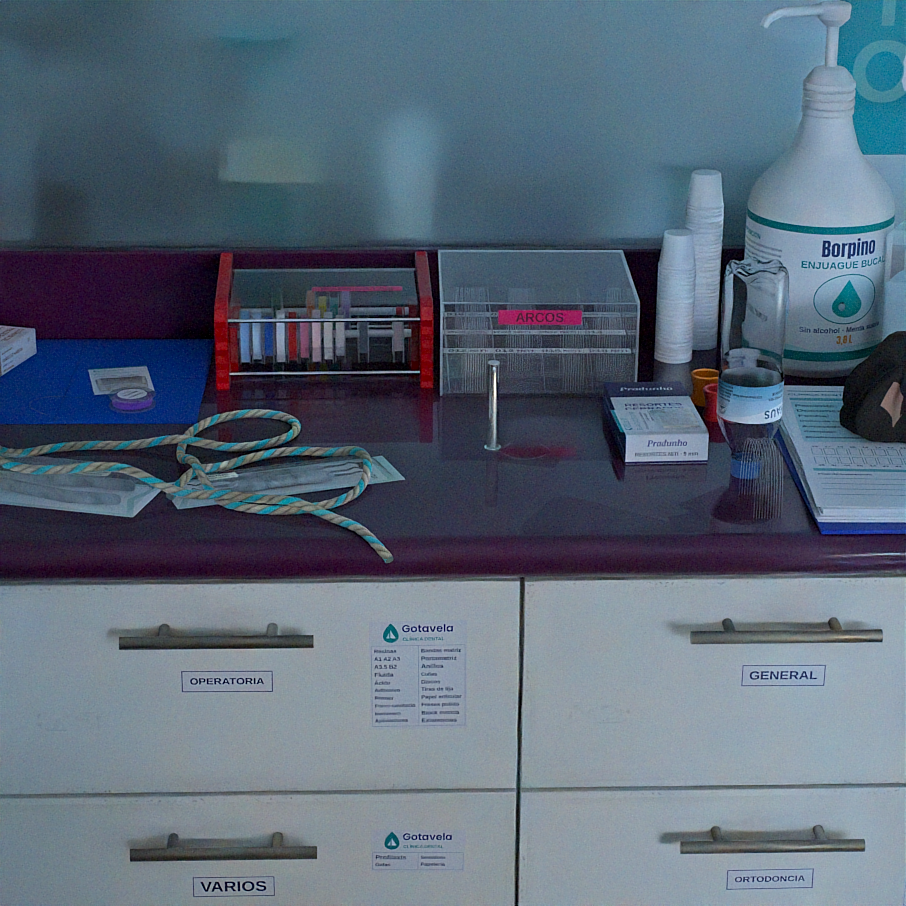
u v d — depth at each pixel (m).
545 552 1.929
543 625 1.977
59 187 2.426
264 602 1.959
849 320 2.316
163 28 2.369
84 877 2.051
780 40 2.398
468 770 2.026
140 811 2.029
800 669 2.002
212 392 2.290
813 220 2.277
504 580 1.962
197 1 2.360
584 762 2.028
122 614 1.958
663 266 2.360
